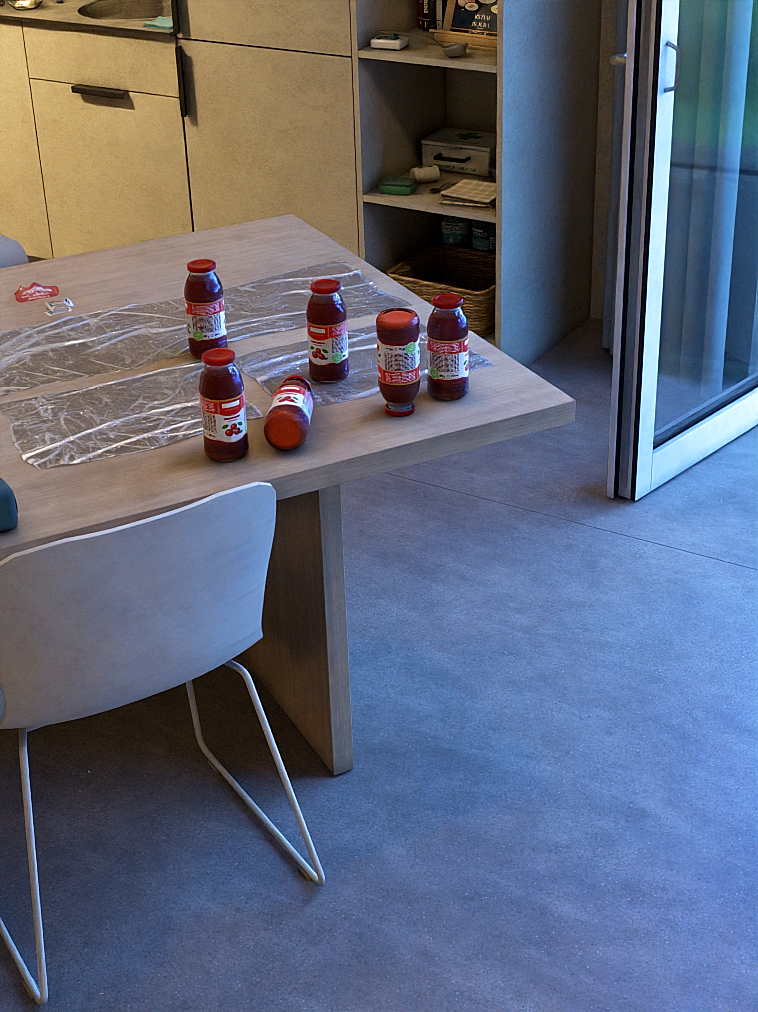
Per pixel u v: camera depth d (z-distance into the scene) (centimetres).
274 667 304.6
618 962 245.7
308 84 426.5
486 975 244.2
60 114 480.0
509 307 429.4
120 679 224.8
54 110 480.6
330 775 289.0
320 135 431.8
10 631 211.6
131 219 483.3
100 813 281.3
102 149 477.0
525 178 419.0
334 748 285.3
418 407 250.4
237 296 295.9
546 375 443.8
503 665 318.5
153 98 457.6
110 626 217.5
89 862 269.8
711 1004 237.5
